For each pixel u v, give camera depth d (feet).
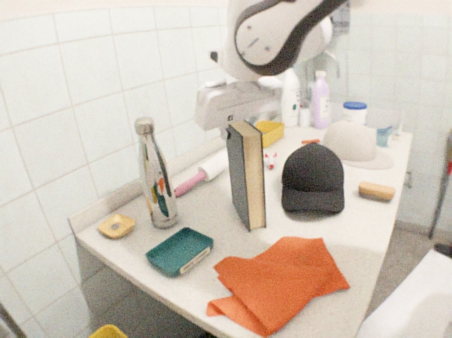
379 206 2.124
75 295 2.290
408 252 5.345
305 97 5.214
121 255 1.928
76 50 1.965
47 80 1.836
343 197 2.229
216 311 1.426
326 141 3.109
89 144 2.226
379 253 1.665
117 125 2.415
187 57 2.928
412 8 4.258
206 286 1.616
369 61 5.173
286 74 3.922
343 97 5.810
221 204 2.433
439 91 4.561
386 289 4.622
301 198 2.148
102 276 2.516
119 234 2.067
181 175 3.033
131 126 2.538
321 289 1.480
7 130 1.668
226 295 1.539
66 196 2.127
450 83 4.375
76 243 2.254
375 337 1.457
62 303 2.185
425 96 4.766
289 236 1.868
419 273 1.828
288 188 2.351
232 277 1.644
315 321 1.306
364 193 2.221
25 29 1.612
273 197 2.446
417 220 5.764
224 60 1.642
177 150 3.071
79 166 2.184
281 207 2.294
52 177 2.006
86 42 2.015
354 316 1.289
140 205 2.545
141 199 2.644
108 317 2.625
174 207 2.172
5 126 1.652
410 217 5.849
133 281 1.768
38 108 1.825
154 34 2.526
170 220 2.162
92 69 2.113
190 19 2.845
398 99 5.120
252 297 1.453
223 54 1.645
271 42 1.094
